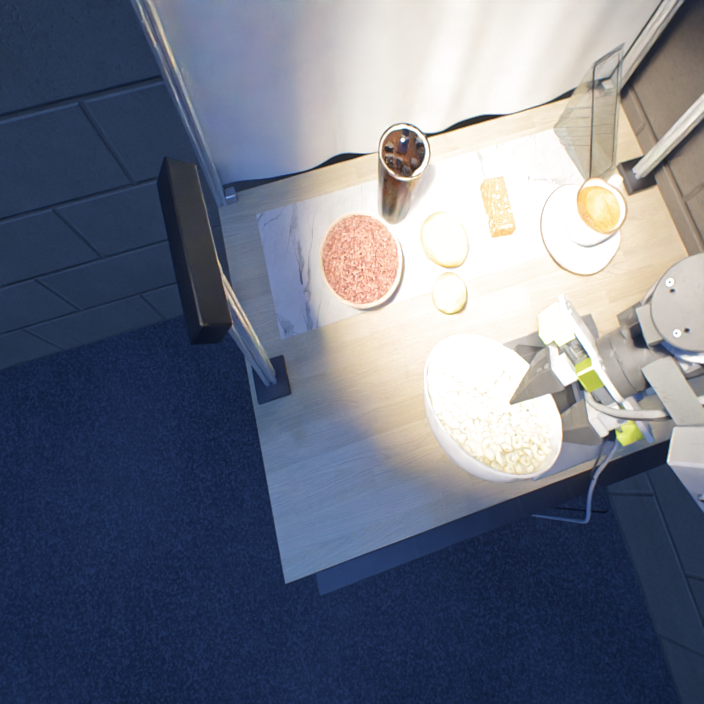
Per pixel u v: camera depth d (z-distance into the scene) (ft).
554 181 2.427
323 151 2.356
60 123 2.368
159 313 4.634
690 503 3.466
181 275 0.917
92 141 2.529
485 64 2.195
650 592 4.162
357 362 2.162
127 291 4.060
